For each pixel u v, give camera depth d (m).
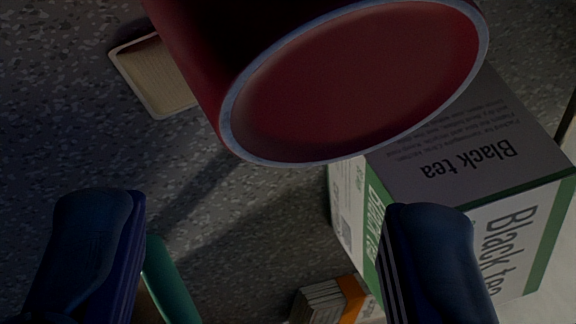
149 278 0.501
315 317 0.636
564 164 0.439
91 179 0.457
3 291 0.510
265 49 0.268
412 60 0.300
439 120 0.456
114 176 0.461
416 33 0.290
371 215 0.474
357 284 0.640
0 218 0.457
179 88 0.416
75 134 0.426
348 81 0.297
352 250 0.545
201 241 0.540
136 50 0.390
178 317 0.486
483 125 0.453
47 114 0.409
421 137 0.451
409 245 0.162
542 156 0.442
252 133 0.301
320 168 0.522
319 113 0.306
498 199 0.431
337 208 0.536
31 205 0.457
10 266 0.493
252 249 0.569
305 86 0.292
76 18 0.370
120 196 0.166
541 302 0.712
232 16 0.277
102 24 0.377
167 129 0.446
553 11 0.480
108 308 0.144
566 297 0.674
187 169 0.478
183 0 0.293
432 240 0.162
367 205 0.473
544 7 0.474
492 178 0.437
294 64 0.281
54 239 0.158
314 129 0.312
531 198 0.440
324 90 0.297
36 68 0.384
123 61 0.393
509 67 0.507
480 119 0.455
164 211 0.502
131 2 0.373
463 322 0.146
